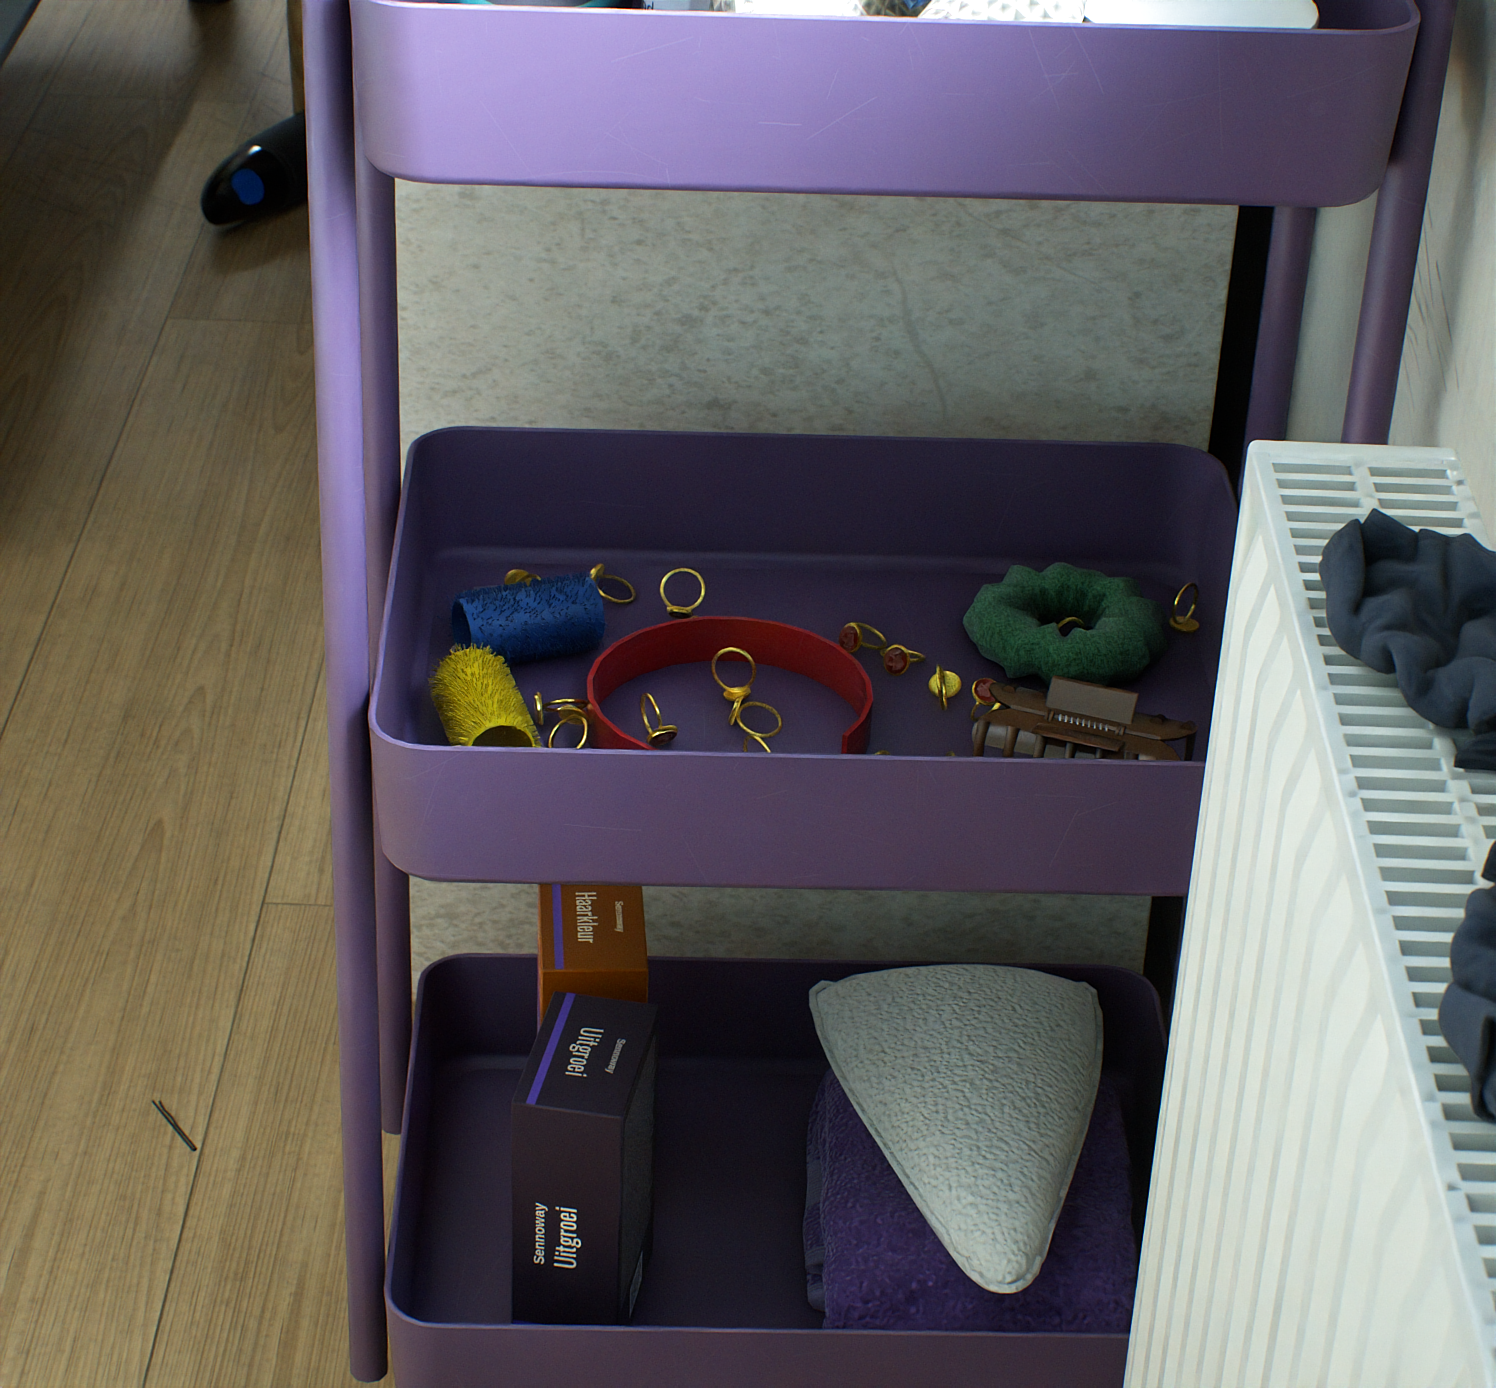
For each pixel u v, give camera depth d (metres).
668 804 1.293
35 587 2.268
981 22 1.124
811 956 1.758
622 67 1.131
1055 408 1.583
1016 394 1.579
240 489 2.402
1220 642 1.478
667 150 1.149
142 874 1.977
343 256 1.211
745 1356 1.448
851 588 1.529
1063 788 1.292
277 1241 1.698
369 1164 1.440
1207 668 1.477
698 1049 1.701
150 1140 1.764
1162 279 1.546
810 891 1.736
